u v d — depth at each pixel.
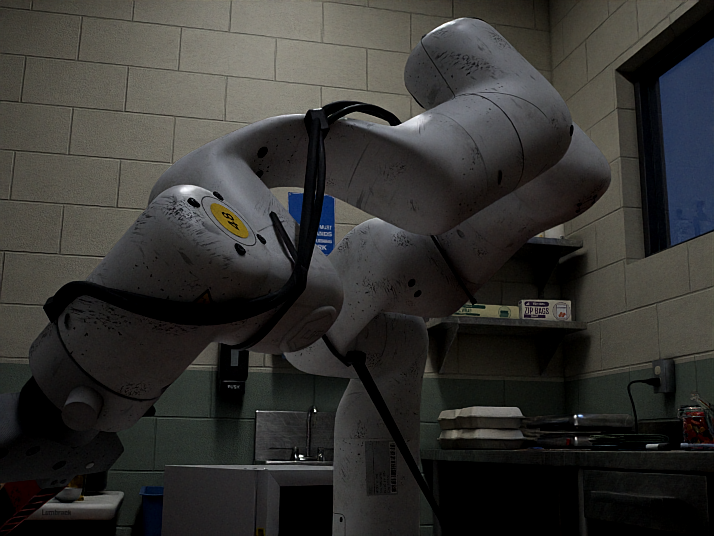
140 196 3.379
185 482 2.292
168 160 3.436
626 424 2.788
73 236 3.287
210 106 3.524
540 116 0.629
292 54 3.657
